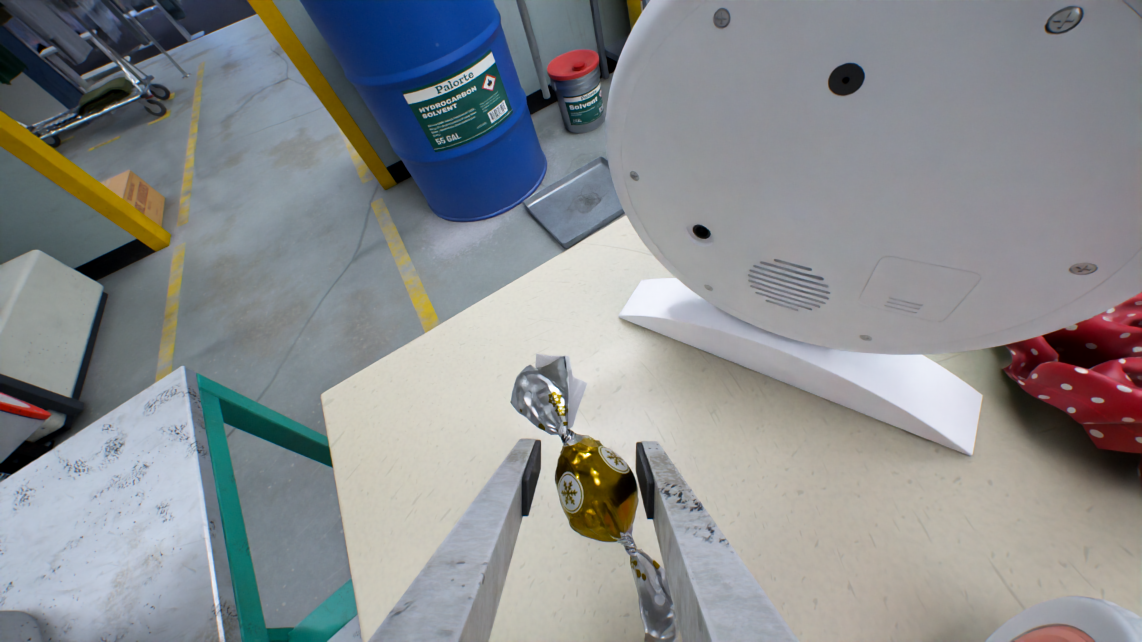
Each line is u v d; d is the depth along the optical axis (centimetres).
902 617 16.5
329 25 122.5
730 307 21.0
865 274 14.7
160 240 215.3
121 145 322.5
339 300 165.6
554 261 31.9
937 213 11.9
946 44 9.3
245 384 149.8
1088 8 8.0
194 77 389.2
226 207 229.9
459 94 138.3
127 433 40.0
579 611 18.8
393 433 26.1
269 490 123.0
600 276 30.1
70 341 170.9
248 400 50.0
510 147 161.2
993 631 15.8
